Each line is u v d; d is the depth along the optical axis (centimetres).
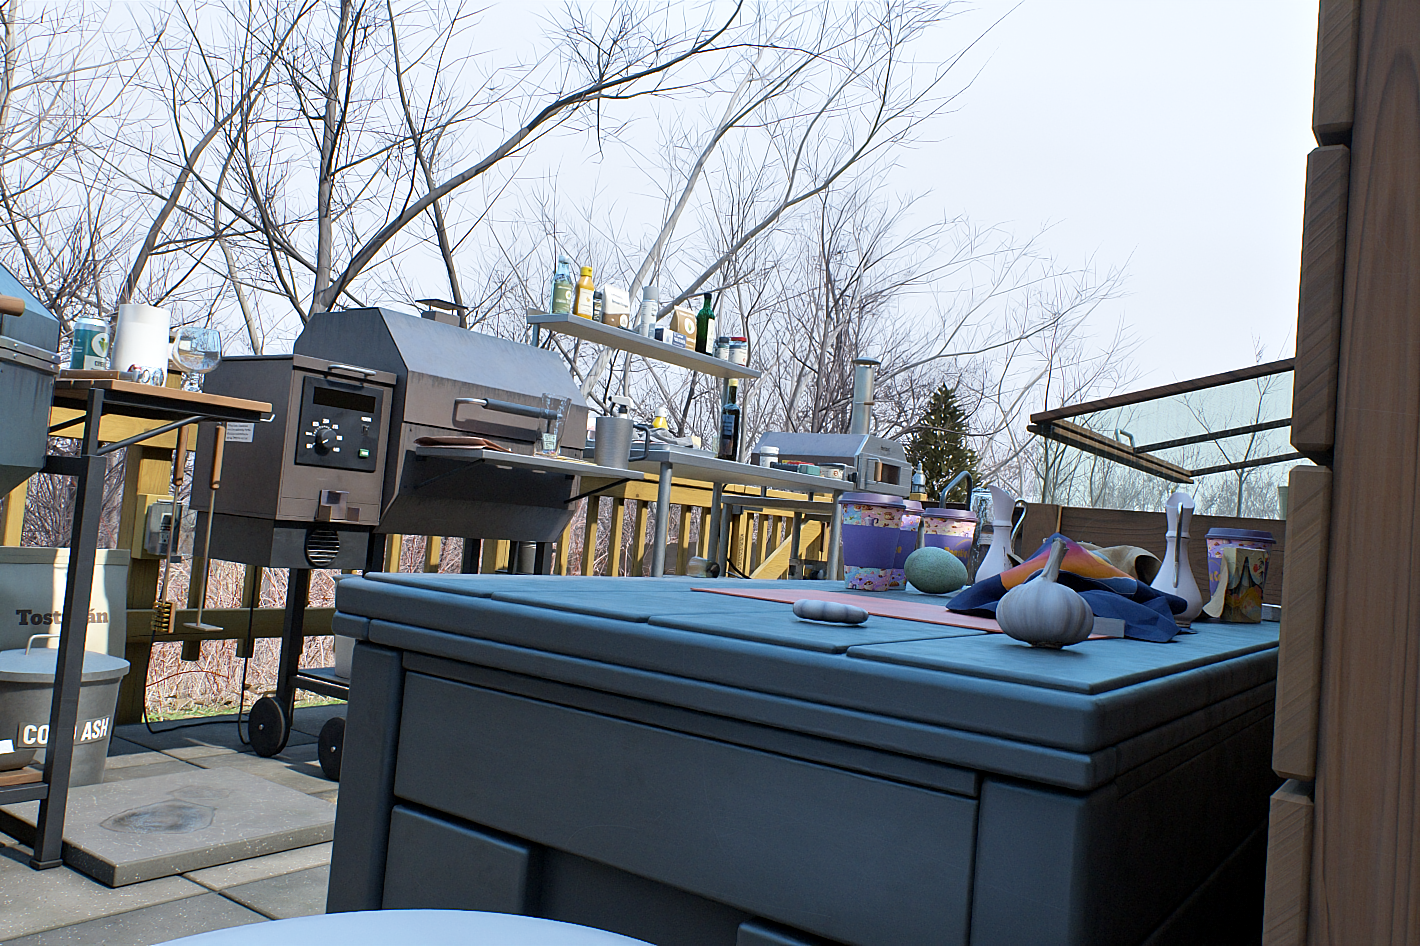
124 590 277.3
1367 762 46.2
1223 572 135.5
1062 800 56.6
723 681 67.9
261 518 250.3
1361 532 47.1
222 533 258.4
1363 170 48.4
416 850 84.8
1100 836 57.5
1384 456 46.9
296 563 252.0
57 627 261.0
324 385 252.9
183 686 847.3
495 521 298.4
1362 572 47.0
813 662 64.3
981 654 66.9
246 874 196.9
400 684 87.5
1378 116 48.3
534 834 78.0
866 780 63.8
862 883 63.3
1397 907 45.2
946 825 60.8
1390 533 46.5
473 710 82.7
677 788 71.3
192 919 174.7
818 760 65.4
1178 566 115.0
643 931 74.2
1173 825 74.8
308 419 249.9
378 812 86.7
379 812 86.7
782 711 65.1
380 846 86.6
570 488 317.1
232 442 257.9
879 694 61.6
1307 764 47.5
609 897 76.2
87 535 194.4
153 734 296.9
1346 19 49.4
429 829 84.2
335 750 265.5
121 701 307.8
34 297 201.6
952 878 60.3
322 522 260.3
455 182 1151.5
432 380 273.7
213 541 260.3
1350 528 47.4
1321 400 48.5
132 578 308.9
